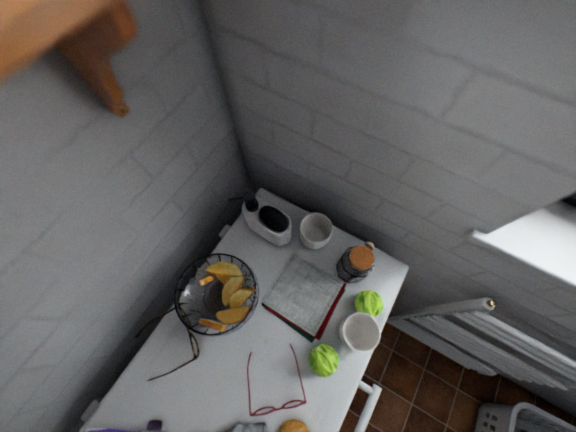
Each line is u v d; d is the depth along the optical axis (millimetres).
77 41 260
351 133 495
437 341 1115
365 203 673
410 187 535
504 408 1168
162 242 657
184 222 700
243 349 627
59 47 293
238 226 746
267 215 608
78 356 588
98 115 374
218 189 773
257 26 410
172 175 570
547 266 511
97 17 210
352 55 370
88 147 384
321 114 495
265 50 440
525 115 321
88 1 160
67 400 631
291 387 599
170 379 600
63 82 320
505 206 451
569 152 330
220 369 610
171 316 651
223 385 598
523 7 247
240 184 886
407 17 300
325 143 558
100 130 387
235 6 401
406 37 317
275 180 834
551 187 380
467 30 282
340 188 675
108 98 345
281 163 725
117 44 228
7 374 450
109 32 219
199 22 445
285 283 684
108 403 580
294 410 583
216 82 550
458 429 1288
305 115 519
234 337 636
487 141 372
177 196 621
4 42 138
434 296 953
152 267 672
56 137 342
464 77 321
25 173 331
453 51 305
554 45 258
